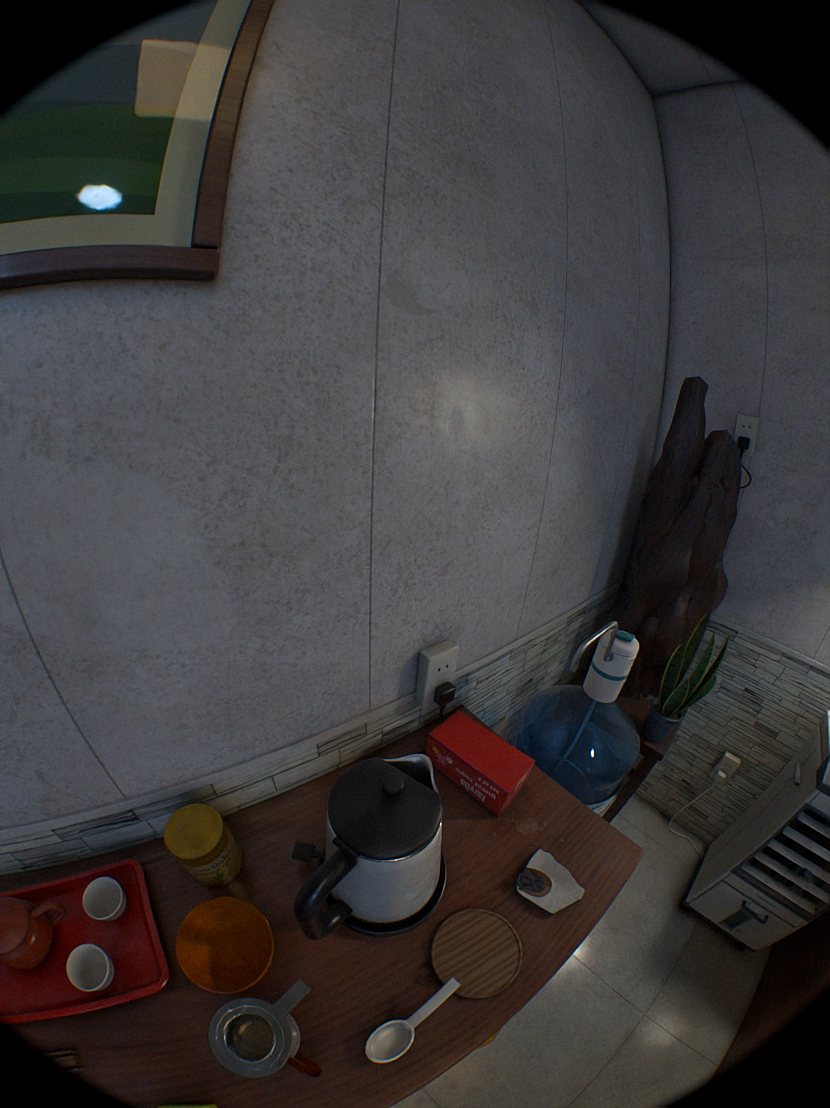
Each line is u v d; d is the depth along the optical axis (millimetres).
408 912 302
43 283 149
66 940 191
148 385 237
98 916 231
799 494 614
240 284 245
